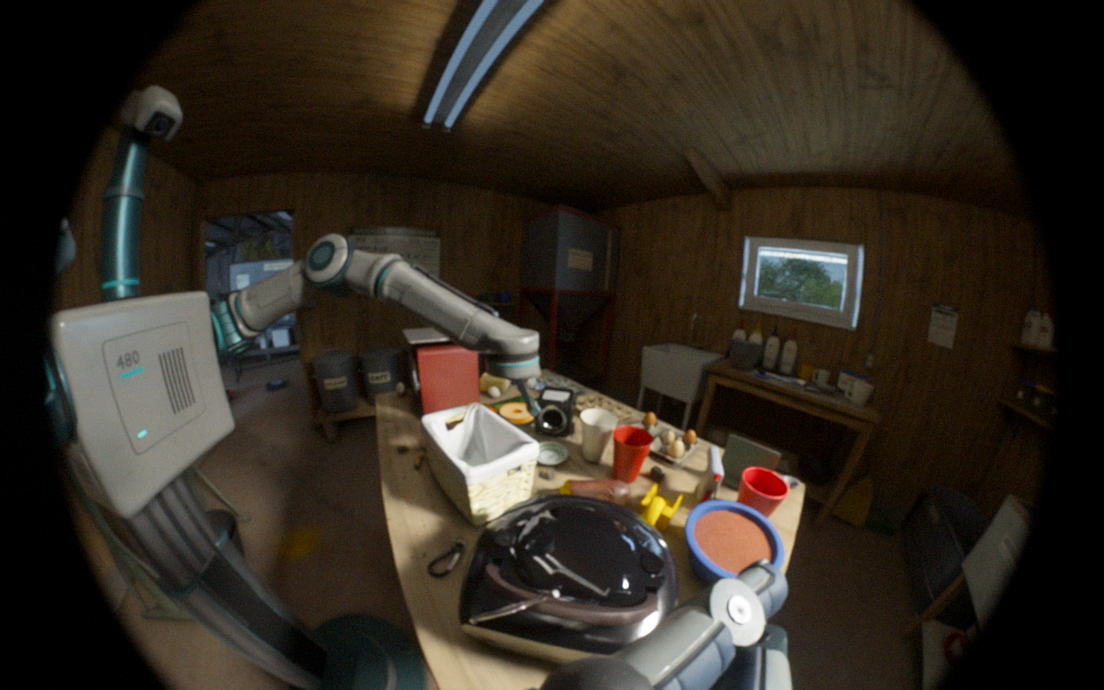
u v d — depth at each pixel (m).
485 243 2.619
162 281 0.570
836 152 0.730
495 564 0.258
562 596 0.211
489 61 0.658
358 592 0.707
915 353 0.760
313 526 0.943
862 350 1.108
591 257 2.622
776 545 0.272
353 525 1.053
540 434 0.762
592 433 0.609
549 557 0.254
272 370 3.007
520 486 0.470
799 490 0.461
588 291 2.709
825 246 1.232
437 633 0.213
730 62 0.532
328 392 1.694
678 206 2.200
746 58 0.476
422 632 0.209
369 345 2.158
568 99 1.025
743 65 0.519
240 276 2.983
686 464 0.626
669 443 0.686
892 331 0.902
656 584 0.227
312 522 0.965
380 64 0.601
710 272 2.077
